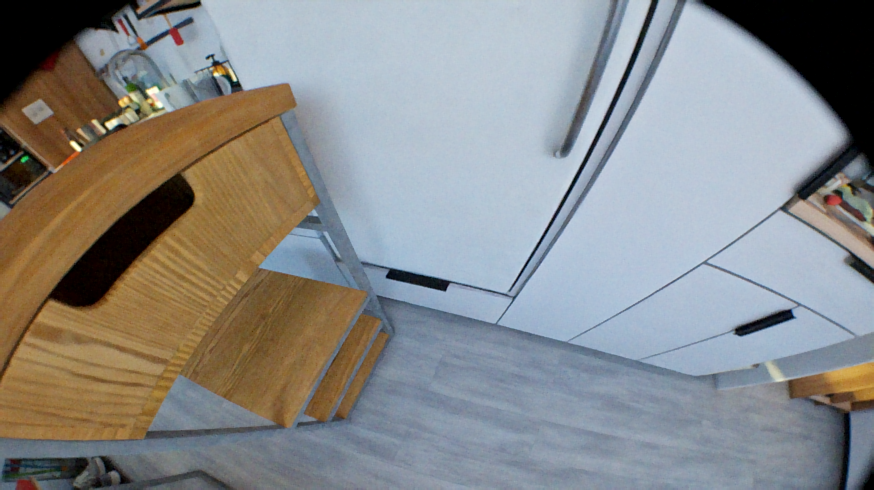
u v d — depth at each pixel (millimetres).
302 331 596
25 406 89
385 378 997
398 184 440
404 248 653
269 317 620
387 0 131
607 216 362
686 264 376
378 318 843
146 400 195
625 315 614
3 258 82
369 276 904
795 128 97
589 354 988
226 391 532
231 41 186
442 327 1087
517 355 1009
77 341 126
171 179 298
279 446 881
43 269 94
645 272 443
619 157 259
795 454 604
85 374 135
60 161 627
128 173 120
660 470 728
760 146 144
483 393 947
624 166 268
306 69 237
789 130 104
